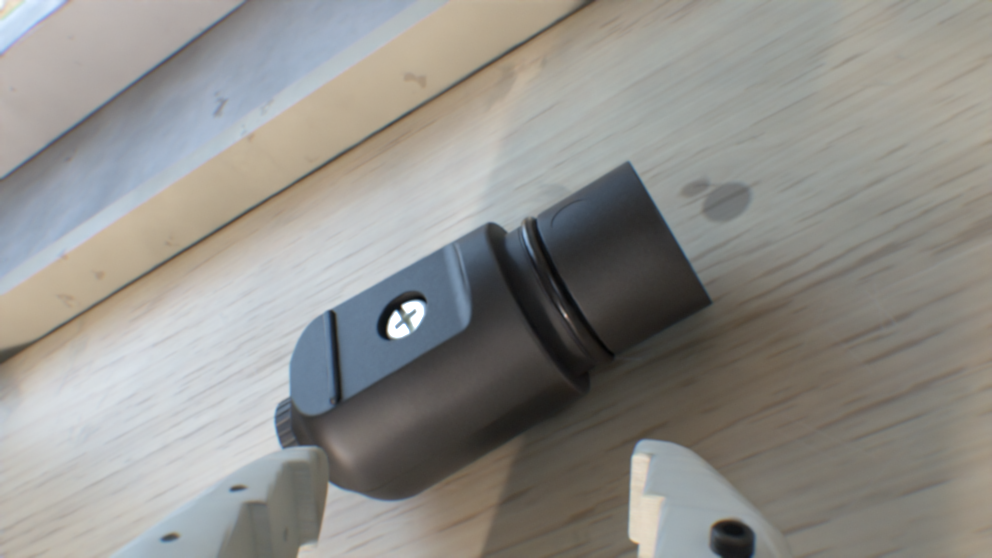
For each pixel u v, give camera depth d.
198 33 0.330
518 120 0.208
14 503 0.238
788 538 0.113
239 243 0.254
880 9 0.161
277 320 0.216
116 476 0.216
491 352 0.126
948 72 0.143
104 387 0.248
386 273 0.201
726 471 0.123
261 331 0.218
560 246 0.127
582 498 0.134
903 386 0.116
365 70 0.235
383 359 0.132
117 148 0.308
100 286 0.287
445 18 0.226
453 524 0.146
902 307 0.123
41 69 0.336
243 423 0.198
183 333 0.241
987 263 0.120
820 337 0.128
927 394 0.114
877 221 0.134
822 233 0.138
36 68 0.335
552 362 0.126
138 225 0.269
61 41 0.328
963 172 0.130
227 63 0.295
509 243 0.134
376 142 0.243
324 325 0.144
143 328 0.257
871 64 0.154
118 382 0.245
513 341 0.125
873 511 0.109
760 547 0.073
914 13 0.155
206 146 0.260
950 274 0.122
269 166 0.256
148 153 0.286
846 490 0.112
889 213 0.133
